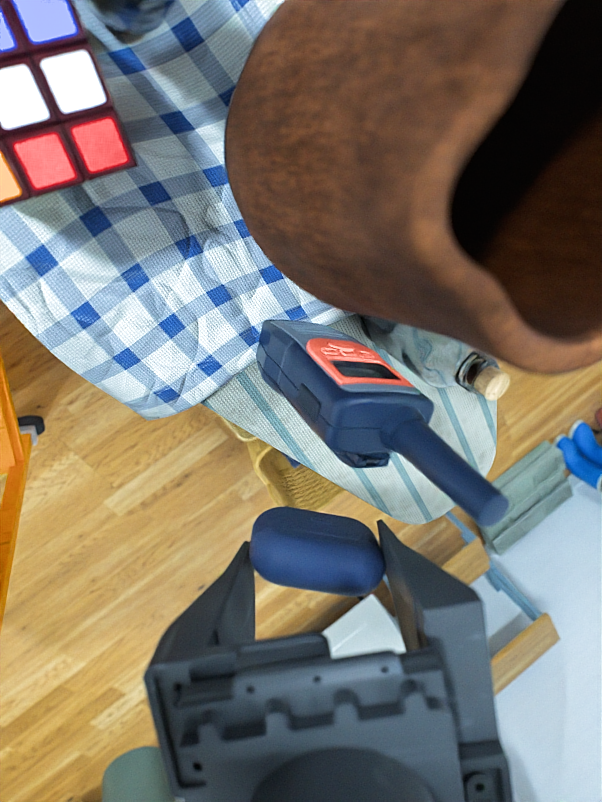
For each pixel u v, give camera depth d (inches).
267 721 5.43
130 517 51.51
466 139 3.41
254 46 6.75
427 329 6.12
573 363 5.16
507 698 63.74
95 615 54.91
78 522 49.35
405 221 3.65
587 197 6.73
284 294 10.99
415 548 73.04
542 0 3.25
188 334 10.46
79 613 53.94
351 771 5.18
